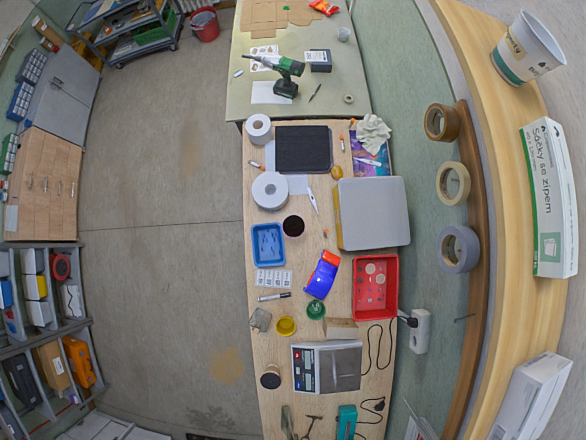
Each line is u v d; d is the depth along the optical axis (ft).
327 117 6.128
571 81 0.479
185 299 5.976
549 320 0.699
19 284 3.947
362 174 3.235
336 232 3.173
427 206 2.448
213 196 6.068
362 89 3.755
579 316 0.583
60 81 4.058
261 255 3.189
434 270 2.333
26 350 2.910
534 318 0.701
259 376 3.140
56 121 4.455
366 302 3.163
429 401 2.094
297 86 3.619
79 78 4.954
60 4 2.722
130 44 5.616
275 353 3.153
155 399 5.852
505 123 0.732
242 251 6.018
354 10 3.642
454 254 1.784
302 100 3.746
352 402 3.119
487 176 1.444
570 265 0.526
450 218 2.016
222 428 5.823
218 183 6.079
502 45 0.615
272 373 2.796
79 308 5.533
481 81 0.739
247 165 3.244
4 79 2.305
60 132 4.731
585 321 0.530
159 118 6.158
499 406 0.685
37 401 2.637
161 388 5.871
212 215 6.051
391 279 3.034
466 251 1.474
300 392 3.005
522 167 0.725
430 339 2.316
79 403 4.156
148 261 6.012
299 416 3.112
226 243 6.026
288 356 3.152
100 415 5.468
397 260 2.901
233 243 6.026
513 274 0.709
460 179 1.537
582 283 0.601
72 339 5.375
